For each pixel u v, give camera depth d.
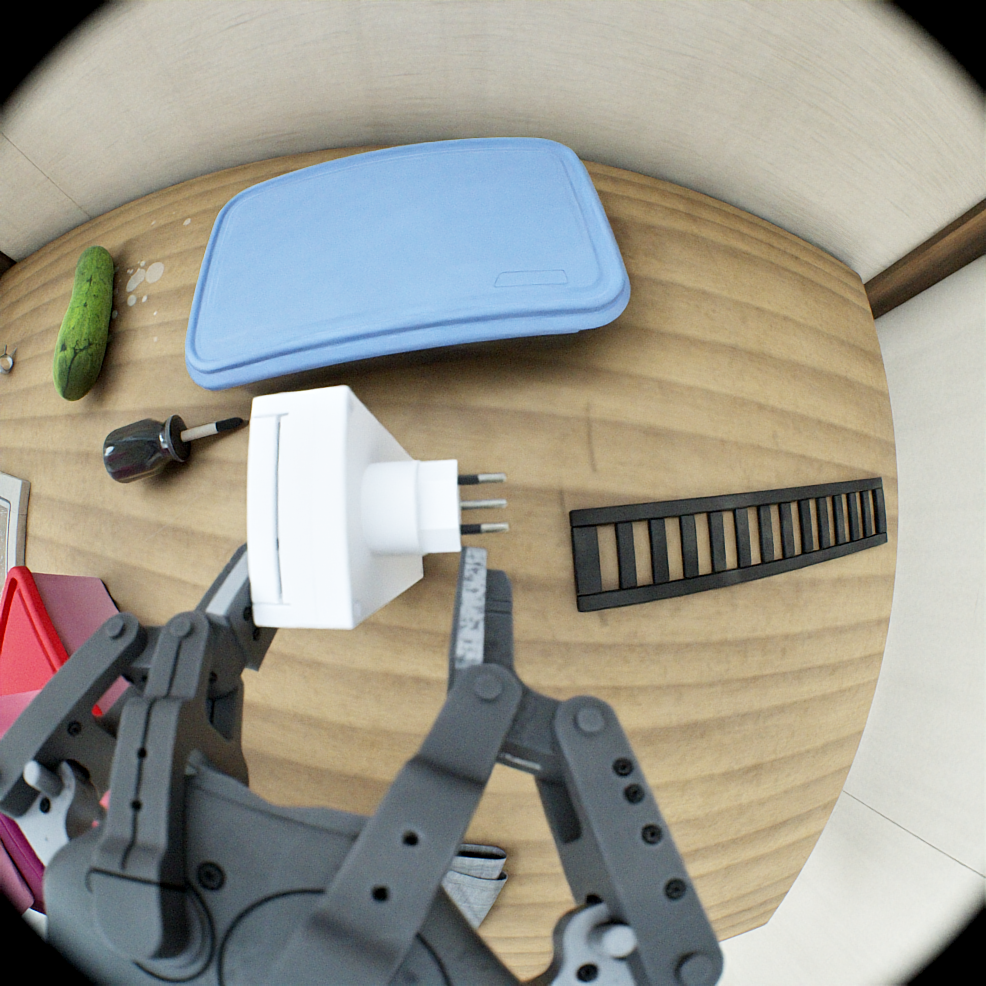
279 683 0.172
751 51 0.090
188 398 0.185
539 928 0.159
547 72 0.149
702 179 0.213
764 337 0.205
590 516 0.183
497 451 0.189
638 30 0.103
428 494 0.096
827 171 0.152
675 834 0.171
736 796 0.175
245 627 0.074
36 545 0.166
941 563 0.191
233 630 0.070
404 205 0.149
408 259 0.146
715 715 0.181
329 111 0.179
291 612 0.077
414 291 0.145
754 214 0.229
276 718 0.170
